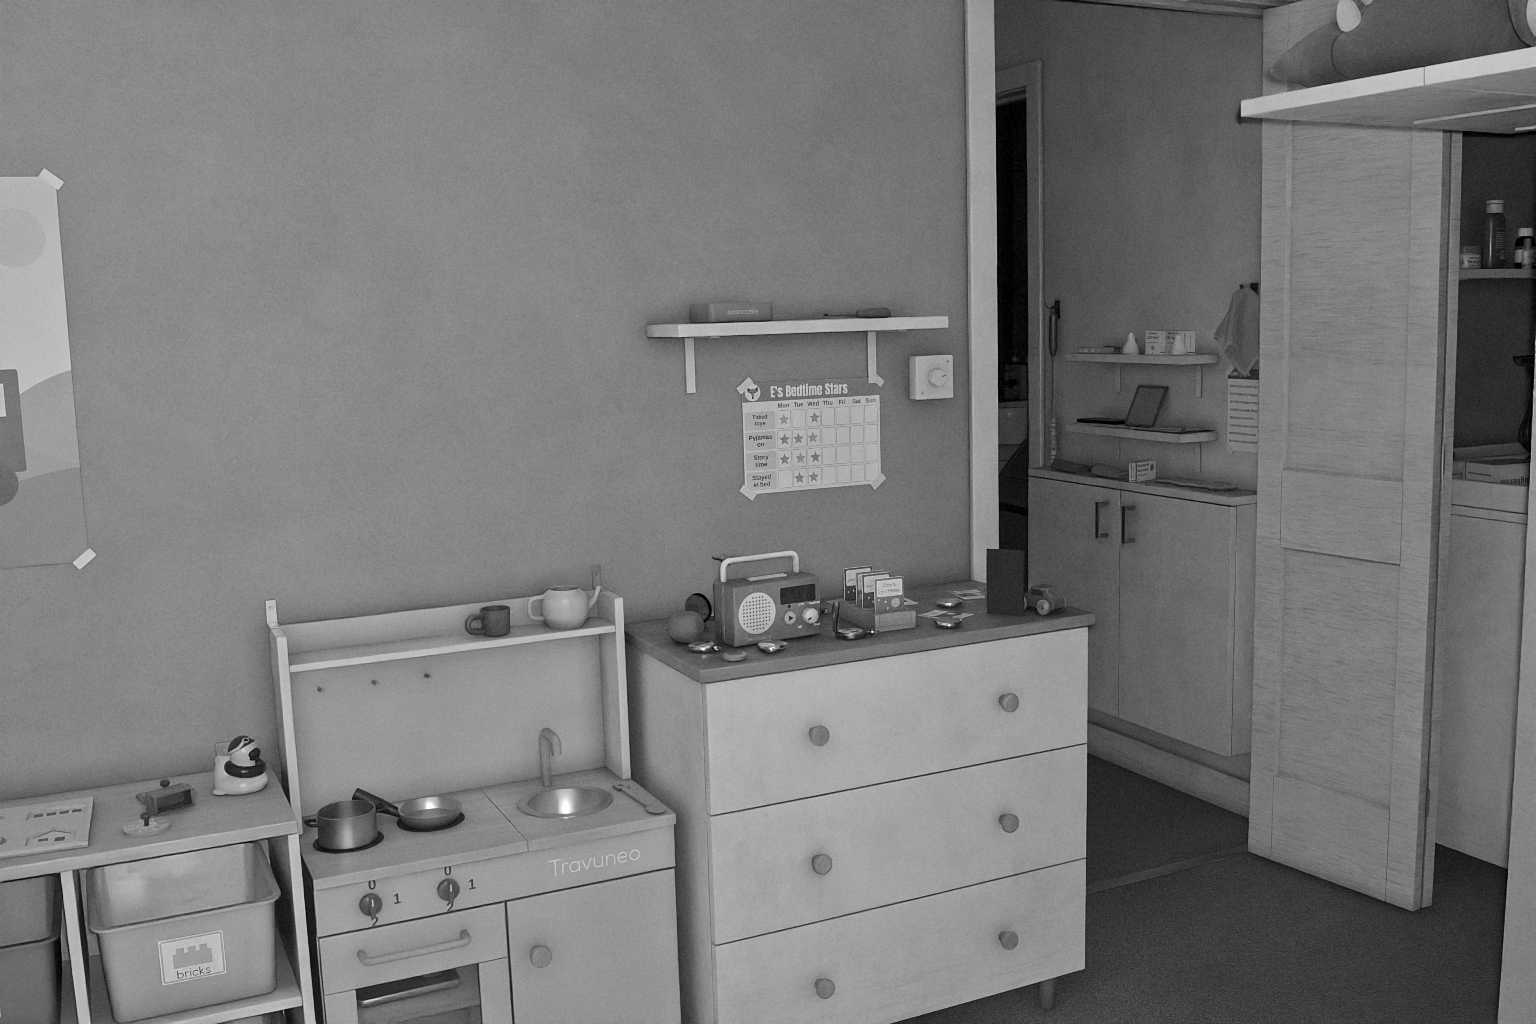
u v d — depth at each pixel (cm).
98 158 217.0
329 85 230.8
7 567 217.9
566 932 232.2
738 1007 237.7
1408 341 296.7
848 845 243.5
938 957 254.7
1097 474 397.8
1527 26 160.1
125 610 226.4
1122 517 382.0
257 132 226.8
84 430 220.7
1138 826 368.6
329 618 240.8
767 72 264.3
